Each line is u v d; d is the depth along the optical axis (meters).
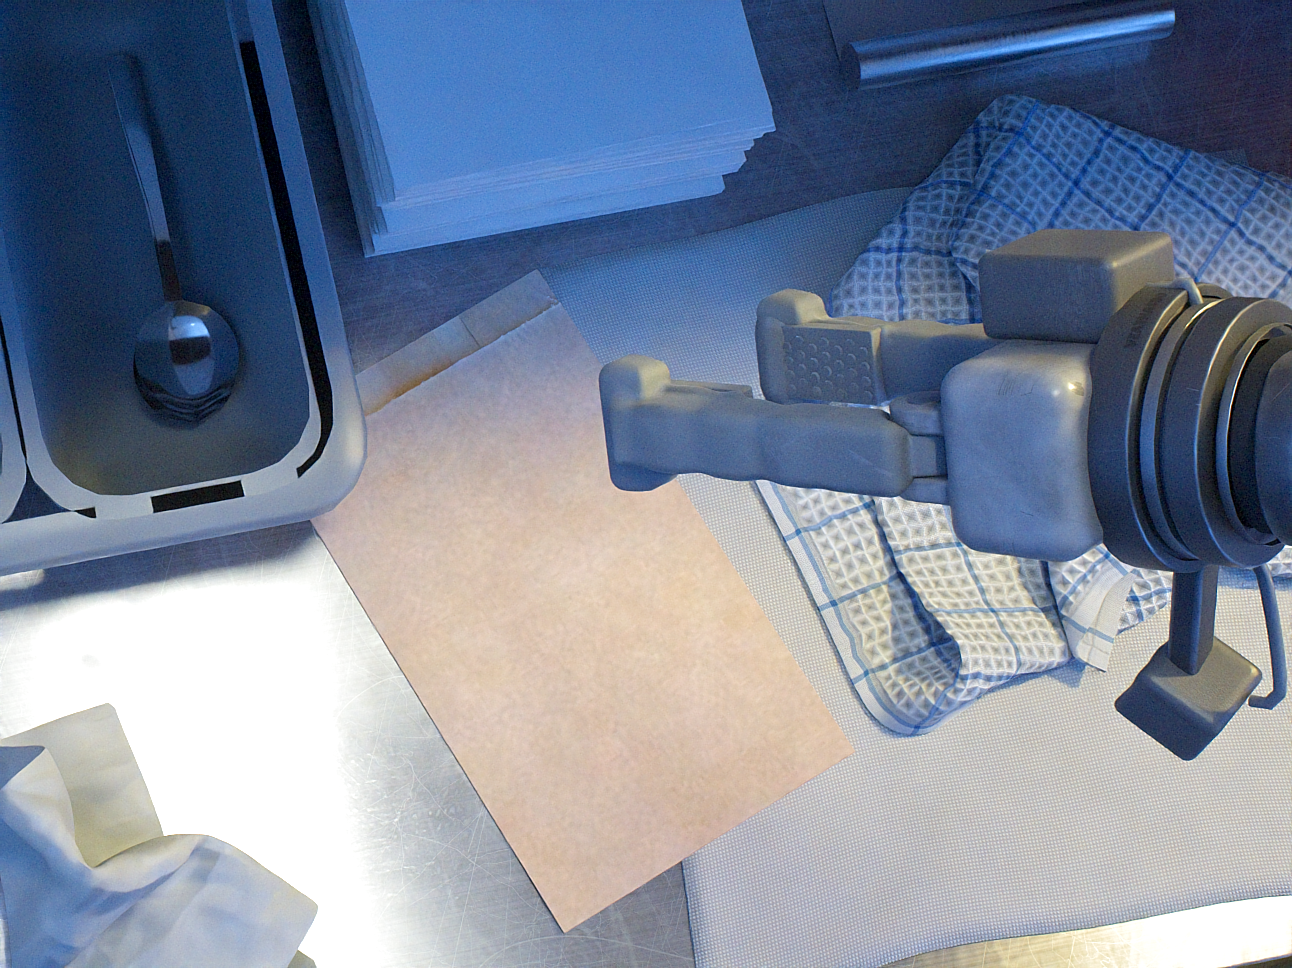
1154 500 0.592
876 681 1.099
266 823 1.082
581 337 1.138
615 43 1.075
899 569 1.107
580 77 1.071
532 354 1.134
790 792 1.087
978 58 1.159
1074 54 1.181
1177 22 1.186
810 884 1.078
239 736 1.091
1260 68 1.181
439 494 1.114
